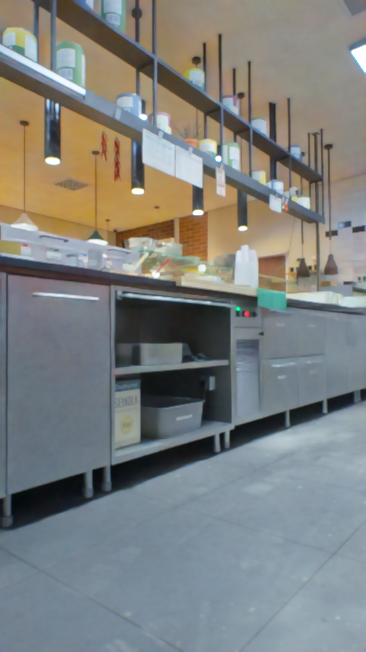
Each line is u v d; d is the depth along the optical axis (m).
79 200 7.517
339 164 6.056
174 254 3.196
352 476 2.048
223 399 2.551
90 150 5.535
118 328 2.847
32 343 1.545
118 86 4.140
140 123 2.706
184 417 2.252
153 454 2.471
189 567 1.246
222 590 1.131
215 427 2.409
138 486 1.936
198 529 1.494
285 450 2.533
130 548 1.363
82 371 1.709
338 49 3.637
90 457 1.727
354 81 4.094
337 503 1.717
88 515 1.622
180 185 6.827
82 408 1.704
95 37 2.624
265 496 1.800
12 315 1.490
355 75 4.001
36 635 0.965
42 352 1.575
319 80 4.073
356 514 1.608
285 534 1.450
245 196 4.221
